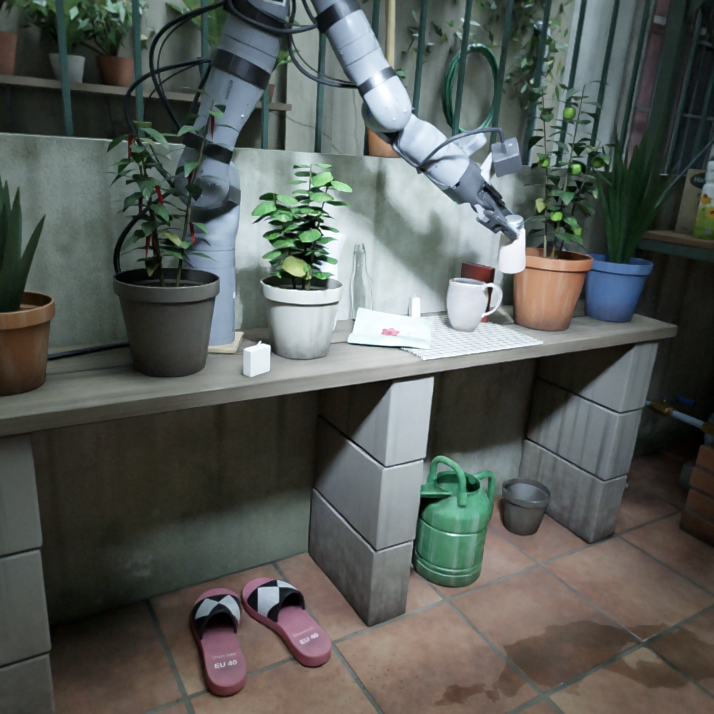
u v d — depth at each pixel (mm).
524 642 1337
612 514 1707
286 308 1089
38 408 866
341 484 1387
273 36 975
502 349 1279
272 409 1407
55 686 1155
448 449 1735
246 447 1403
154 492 1322
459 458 1769
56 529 1239
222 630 1282
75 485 1231
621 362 1558
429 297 1537
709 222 1630
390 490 1254
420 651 1294
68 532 1253
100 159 1079
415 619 1382
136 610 1352
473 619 1393
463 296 1320
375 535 1282
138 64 1172
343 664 1250
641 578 1572
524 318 1450
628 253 1533
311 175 1168
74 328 1141
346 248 1377
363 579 1339
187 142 1029
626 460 1660
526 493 1785
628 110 1861
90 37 2326
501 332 1381
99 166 1081
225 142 1018
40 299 963
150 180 902
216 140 1015
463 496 1428
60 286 1108
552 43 3308
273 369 1076
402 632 1342
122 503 1293
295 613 1340
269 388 1027
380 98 1027
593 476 1664
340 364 1123
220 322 1137
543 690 1219
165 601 1384
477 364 1253
